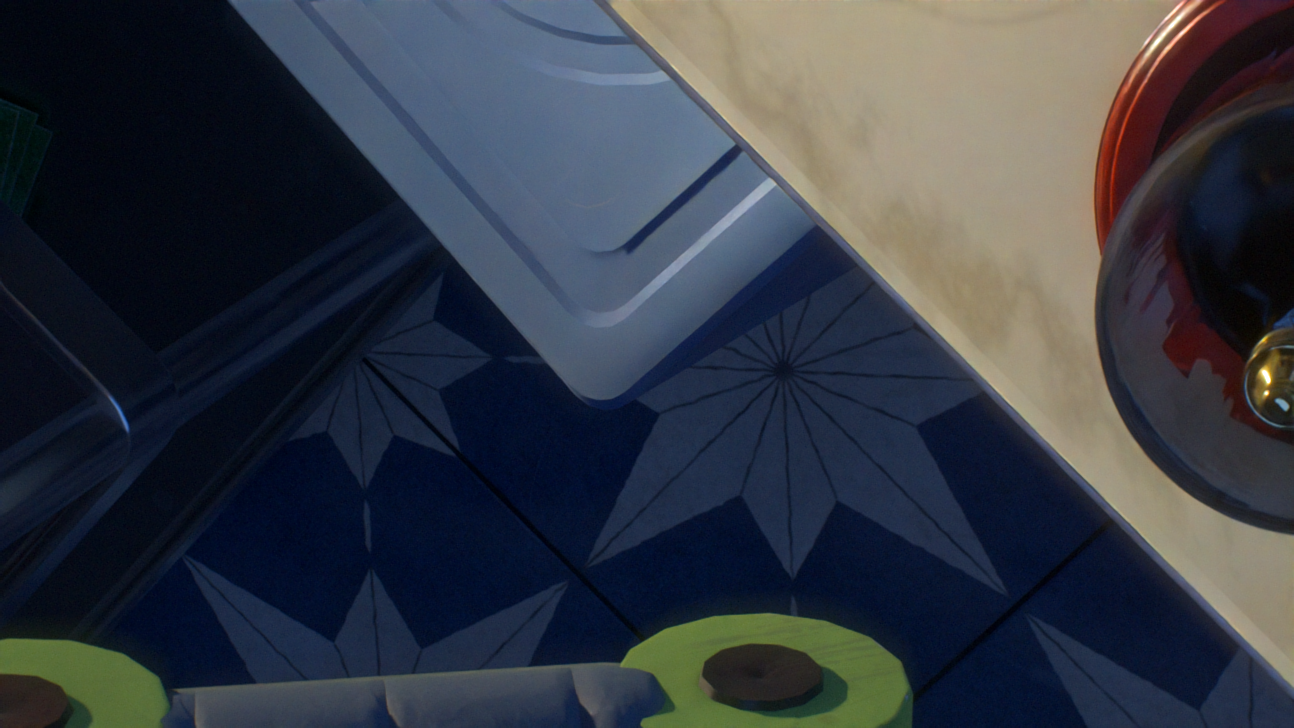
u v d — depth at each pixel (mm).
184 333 1399
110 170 1387
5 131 1380
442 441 1547
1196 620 1451
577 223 998
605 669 159
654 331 999
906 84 647
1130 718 1475
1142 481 655
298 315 1152
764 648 161
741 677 158
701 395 1496
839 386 1473
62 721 153
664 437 1508
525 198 1002
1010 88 640
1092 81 634
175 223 1385
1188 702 1463
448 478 1551
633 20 661
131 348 1056
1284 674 657
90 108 1382
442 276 1521
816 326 1468
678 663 160
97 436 1018
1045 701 1486
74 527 1051
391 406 1549
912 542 1484
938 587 1486
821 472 1488
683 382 1497
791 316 1470
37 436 1002
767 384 1484
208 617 1617
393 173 1013
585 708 156
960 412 1458
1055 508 1457
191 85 1363
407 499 1561
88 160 1389
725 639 163
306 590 1594
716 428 1498
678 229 989
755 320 1114
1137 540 660
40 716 153
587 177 993
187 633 1624
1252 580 654
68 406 1062
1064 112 638
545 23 983
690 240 989
